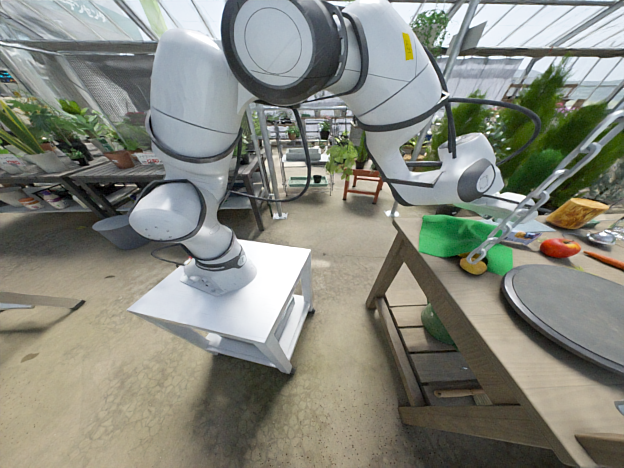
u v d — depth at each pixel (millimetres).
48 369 927
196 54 217
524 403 295
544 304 379
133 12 3778
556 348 347
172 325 635
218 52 225
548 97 1877
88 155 1705
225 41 178
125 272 1447
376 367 934
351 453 707
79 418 784
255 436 743
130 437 740
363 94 257
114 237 1554
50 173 1441
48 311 1180
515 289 409
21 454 705
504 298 434
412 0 3652
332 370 924
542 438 292
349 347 1010
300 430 756
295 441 732
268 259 687
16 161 1345
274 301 544
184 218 314
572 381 306
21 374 910
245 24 166
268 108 1340
